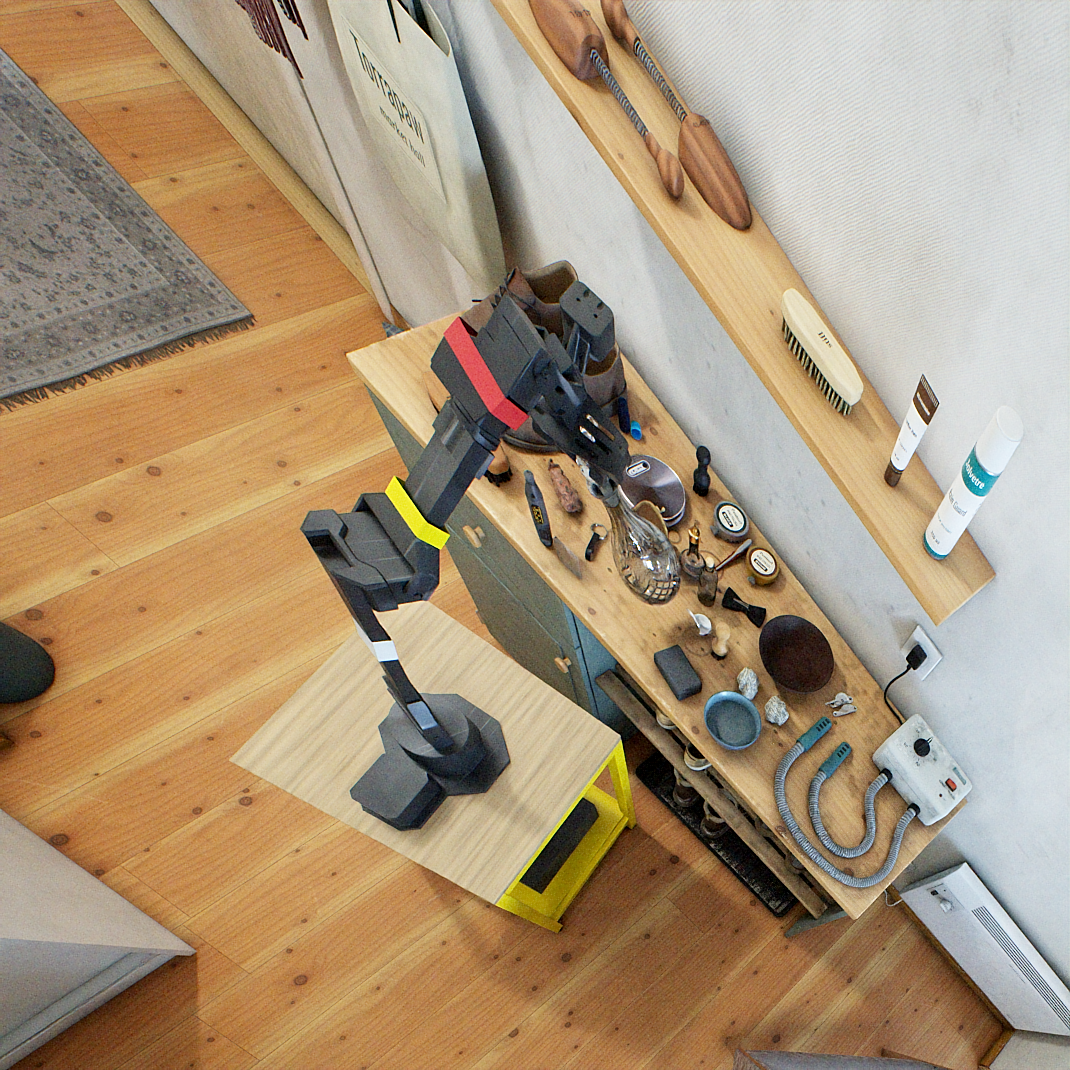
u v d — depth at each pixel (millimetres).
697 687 1001
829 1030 1892
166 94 1294
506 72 787
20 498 1177
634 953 1645
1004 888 1474
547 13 590
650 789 1655
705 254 670
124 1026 1211
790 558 1113
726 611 1055
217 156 1327
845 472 738
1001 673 969
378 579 569
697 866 1730
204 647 1286
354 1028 1372
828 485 927
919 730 1102
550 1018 1549
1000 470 659
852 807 1150
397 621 927
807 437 724
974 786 1246
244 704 1311
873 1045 1959
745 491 1063
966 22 485
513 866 983
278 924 1321
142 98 1277
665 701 1003
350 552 560
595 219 860
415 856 926
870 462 754
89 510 1218
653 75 640
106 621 1223
